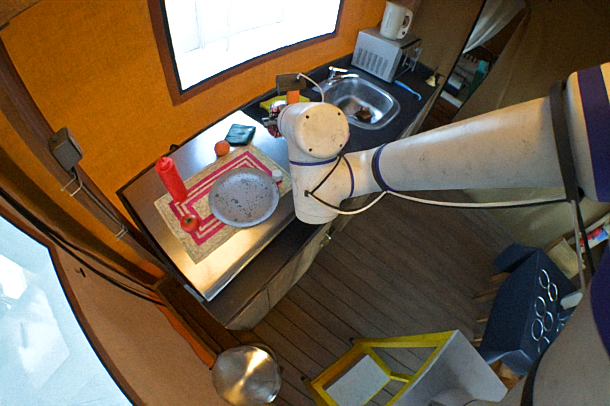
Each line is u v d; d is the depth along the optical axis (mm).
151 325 914
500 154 198
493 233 1996
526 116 162
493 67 1318
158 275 1446
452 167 273
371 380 1044
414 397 440
